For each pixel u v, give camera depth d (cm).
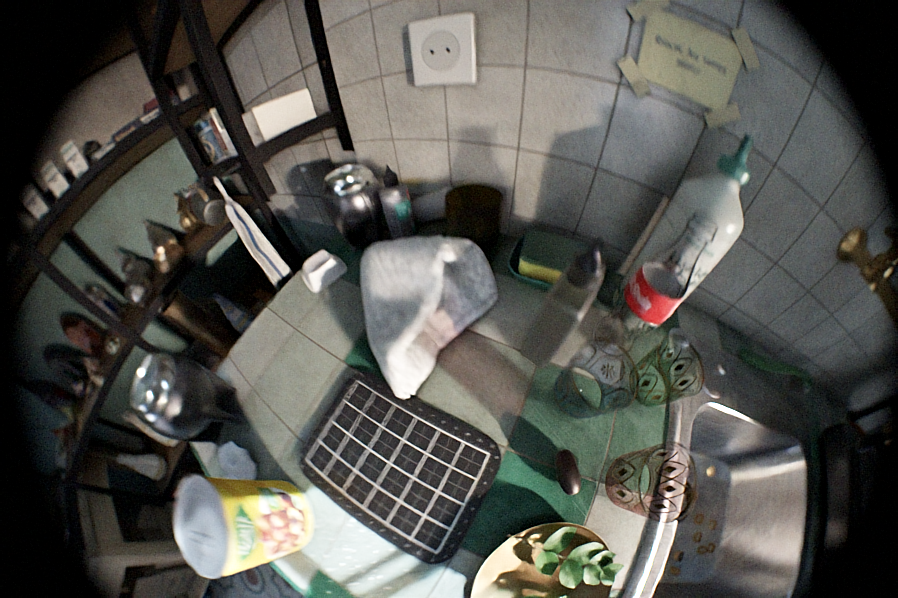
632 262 27.7
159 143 26.3
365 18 14.0
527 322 26.2
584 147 20.0
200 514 6.7
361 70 20.8
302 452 18.3
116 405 29.8
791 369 13.9
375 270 25.5
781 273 12.7
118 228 25.6
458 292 25.9
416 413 20.7
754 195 11.0
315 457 18.1
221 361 63.4
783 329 15.7
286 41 17.3
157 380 10.5
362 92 23.8
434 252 21.6
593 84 14.1
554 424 19.7
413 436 19.5
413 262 22.8
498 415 20.6
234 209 23.0
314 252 78.9
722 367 17.5
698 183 11.7
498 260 32.2
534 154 23.6
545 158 23.4
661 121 13.2
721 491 20.6
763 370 18.1
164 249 32.9
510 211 31.9
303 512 14.2
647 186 19.2
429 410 20.9
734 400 17.0
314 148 37.4
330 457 18.2
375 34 15.9
